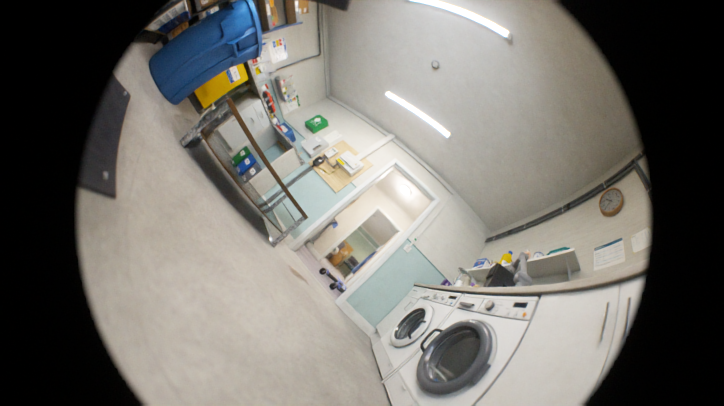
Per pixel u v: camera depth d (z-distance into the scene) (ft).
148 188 0.674
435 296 4.032
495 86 3.147
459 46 2.918
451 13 1.960
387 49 4.826
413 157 8.538
